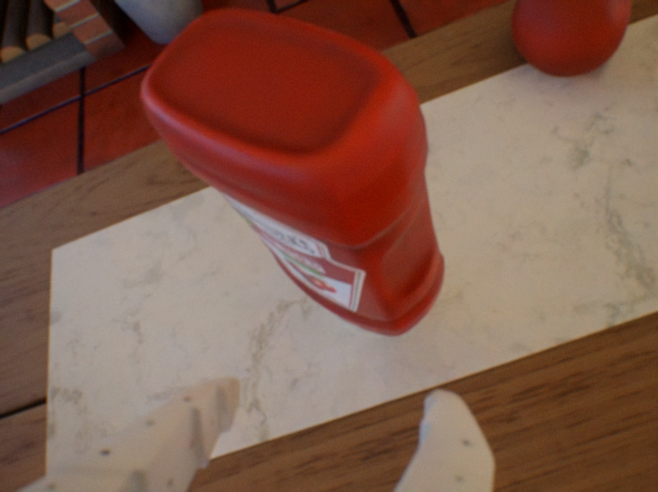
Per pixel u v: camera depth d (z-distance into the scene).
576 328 0.238
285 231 0.154
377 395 0.249
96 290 0.324
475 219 0.277
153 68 0.142
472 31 0.340
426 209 0.171
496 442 0.227
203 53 0.140
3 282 0.351
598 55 0.270
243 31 0.140
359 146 0.113
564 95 0.297
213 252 0.313
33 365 0.313
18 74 1.765
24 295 0.341
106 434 0.278
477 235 0.273
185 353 0.287
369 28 1.466
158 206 0.344
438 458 0.081
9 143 1.682
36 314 0.330
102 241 0.342
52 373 0.305
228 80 0.133
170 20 1.603
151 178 0.357
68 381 0.299
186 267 0.314
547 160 0.281
